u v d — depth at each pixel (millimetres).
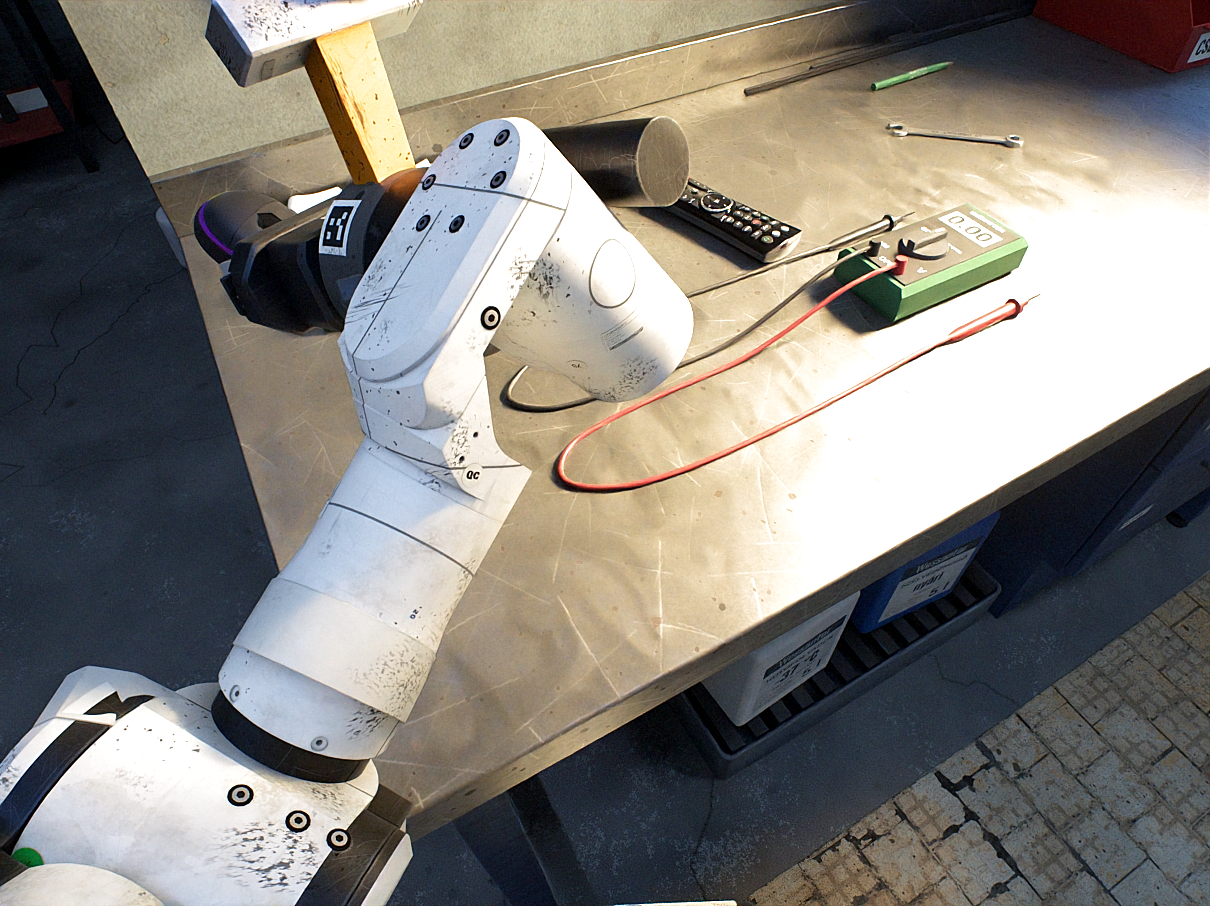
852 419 539
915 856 1133
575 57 820
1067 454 523
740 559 463
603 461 519
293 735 256
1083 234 687
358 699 256
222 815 234
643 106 881
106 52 609
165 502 1630
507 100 794
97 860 220
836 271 639
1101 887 1095
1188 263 655
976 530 1117
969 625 1369
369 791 280
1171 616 1385
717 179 765
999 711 1278
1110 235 685
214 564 1520
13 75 2812
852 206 726
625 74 842
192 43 635
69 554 1544
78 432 1779
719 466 513
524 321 284
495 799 530
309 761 263
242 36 277
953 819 1167
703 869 1131
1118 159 779
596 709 403
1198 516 1533
